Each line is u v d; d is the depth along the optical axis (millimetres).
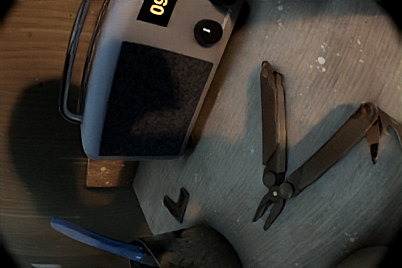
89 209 526
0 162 289
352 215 128
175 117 251
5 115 253
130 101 210
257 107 222
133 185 506
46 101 294
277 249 185
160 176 389
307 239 160
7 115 256
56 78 282
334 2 136
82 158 411
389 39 97
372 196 115
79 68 296
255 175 220
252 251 211
